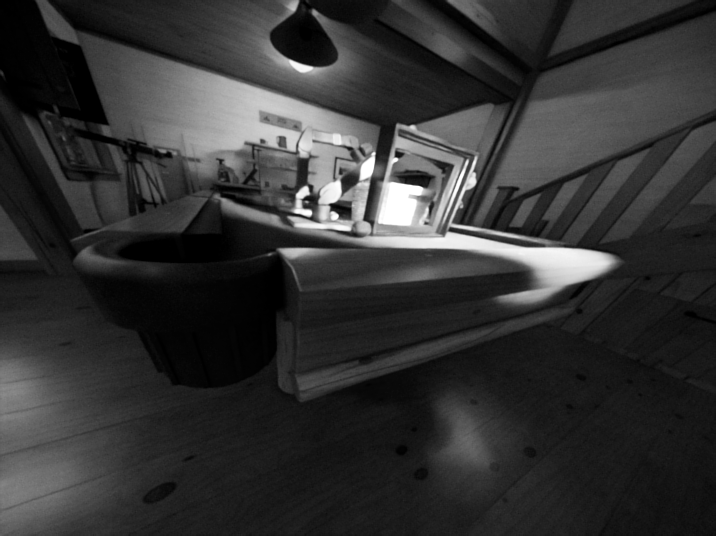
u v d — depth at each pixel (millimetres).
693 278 1131
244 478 580
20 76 1233
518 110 2428
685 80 1600
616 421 891
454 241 785
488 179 2821
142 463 586
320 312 200
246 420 725
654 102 1723
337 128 3764
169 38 2277
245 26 1978
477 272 290
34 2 1142
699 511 626
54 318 1097
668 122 1682
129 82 2585
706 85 1536
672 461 758
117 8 1946
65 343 951
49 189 1395
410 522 536
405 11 1603
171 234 259
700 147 1585
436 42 1793
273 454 641
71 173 1844
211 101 2954
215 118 3061
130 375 837
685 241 1129
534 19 2041
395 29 1636
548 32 2123
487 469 668
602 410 937
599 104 1966
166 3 1824
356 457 658
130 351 950
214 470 589
